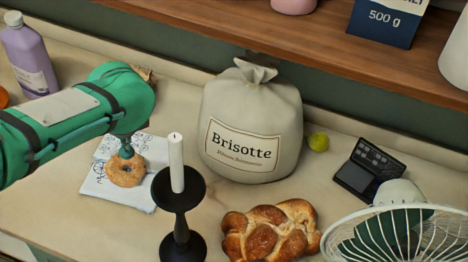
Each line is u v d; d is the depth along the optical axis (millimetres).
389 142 1159
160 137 1139
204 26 816
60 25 1319
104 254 965
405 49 796
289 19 835
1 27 1393
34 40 1067
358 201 1073
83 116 556
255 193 1074
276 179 1079
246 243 933
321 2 871
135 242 985
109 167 1050
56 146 498
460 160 1114
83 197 1047
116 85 637
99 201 1042
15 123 473
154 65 1283
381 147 1175
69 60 1319
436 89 741
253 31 809
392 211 658
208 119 981
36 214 1015
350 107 1144
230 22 822
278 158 997
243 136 958
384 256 760
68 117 533
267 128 935
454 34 724
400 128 1132
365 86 1080
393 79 751
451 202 1083
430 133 1108
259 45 801
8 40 1063
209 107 972
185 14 830
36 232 989
